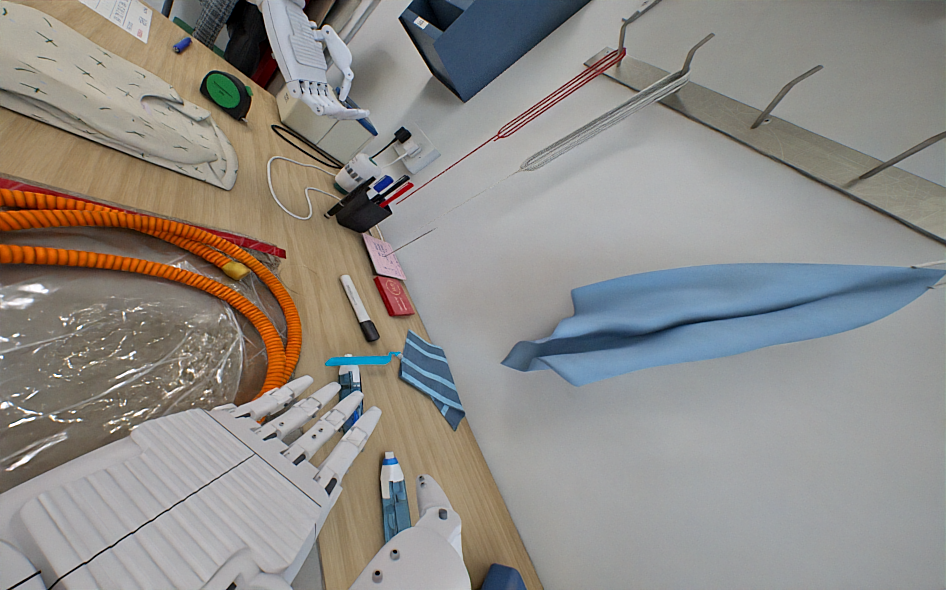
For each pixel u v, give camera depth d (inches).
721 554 10.18
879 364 8.98
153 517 2.28
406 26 22.76
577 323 12.35
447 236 21.58
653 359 10.26
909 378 8.61
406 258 23.97
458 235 20.92
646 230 13.63
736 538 10.04
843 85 10.65
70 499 2.10
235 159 15.23
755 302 9.68
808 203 10.60
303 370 10.26
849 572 8.58
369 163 21.42
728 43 13.12
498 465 15.71
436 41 18.33
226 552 2.28
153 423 3.29
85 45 10.92
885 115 9.90
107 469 2.49
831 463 9.16
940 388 8.28
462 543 10.82
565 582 12.81
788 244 10.70
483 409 16.93
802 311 8.99
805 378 9.82
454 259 20.69
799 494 9.41
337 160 29.16
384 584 2.27
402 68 30.66
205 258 9.65
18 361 5.47
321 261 15.49
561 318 15.23
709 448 10.89
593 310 13.44
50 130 8.74
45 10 11.67
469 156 21.85
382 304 17.63
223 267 9.80
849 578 8.56
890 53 10.11
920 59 9.68
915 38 9.84
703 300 10.44
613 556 11.97
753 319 9.54
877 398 8.88
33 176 7.62
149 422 3.28
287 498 3.22
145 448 2.92
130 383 6.51
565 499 13.45
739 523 10.07
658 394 12.14
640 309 11.79
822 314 8.69
